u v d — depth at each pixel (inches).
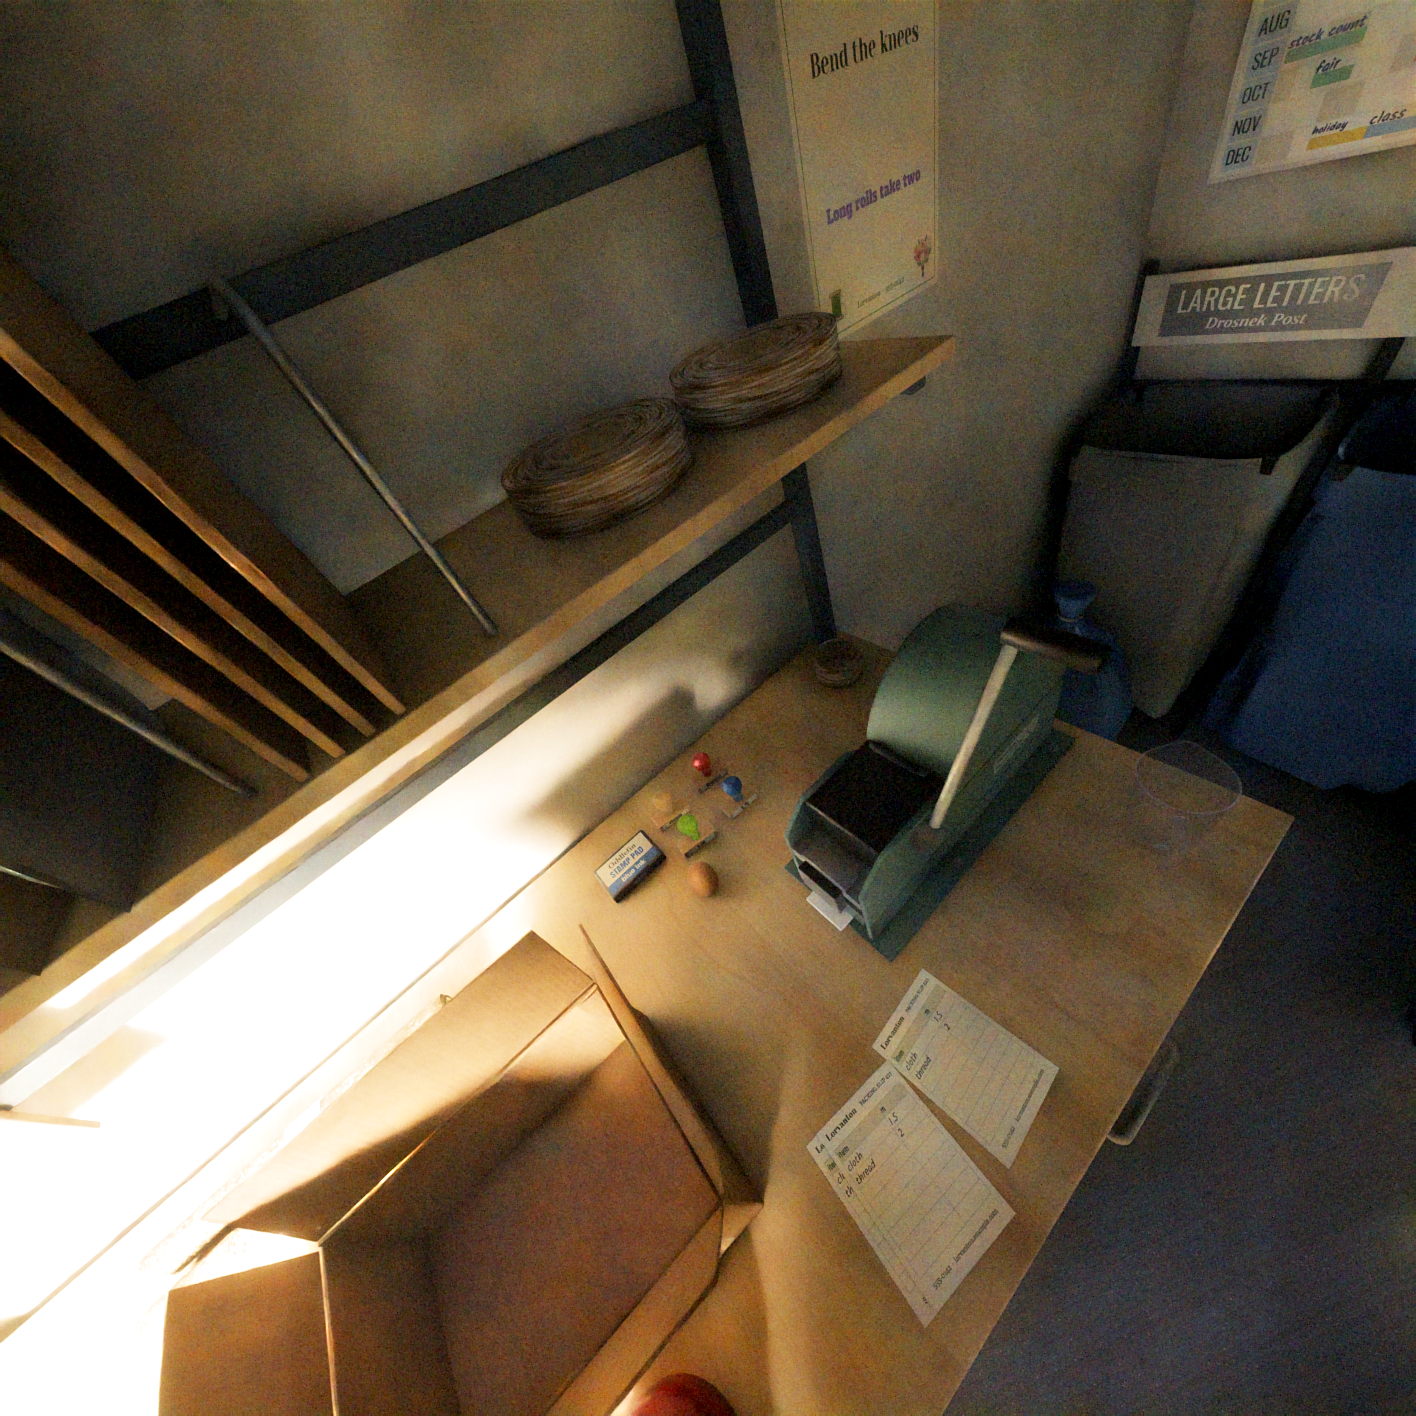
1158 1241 38.71
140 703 16.78
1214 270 46.60
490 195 17.79
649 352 25.77
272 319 15.88
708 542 32.78
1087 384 54.89
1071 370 51.67
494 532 20.90
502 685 28.18
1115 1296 37.63
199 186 15.64
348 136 17.03
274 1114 28.83
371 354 19.53
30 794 10.84
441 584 18.88
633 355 25.36
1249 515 45.97
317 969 28.31
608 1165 22.75
